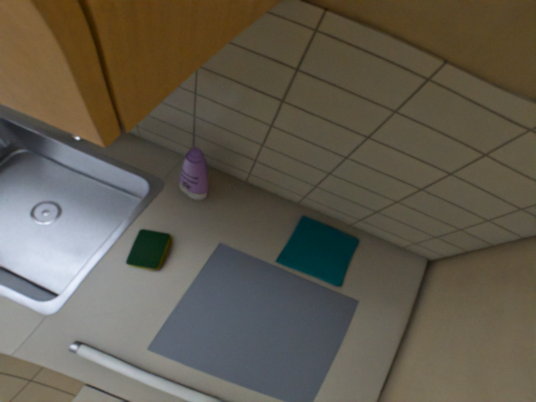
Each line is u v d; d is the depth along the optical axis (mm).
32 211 844
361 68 395
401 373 669
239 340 656
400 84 394
